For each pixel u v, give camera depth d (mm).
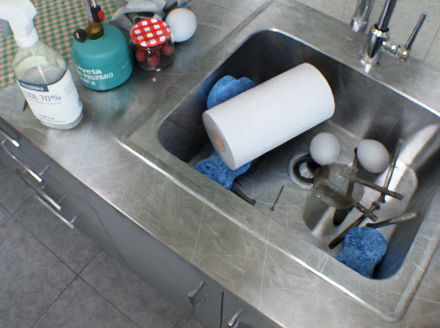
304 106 793
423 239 624
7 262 1542
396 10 789
